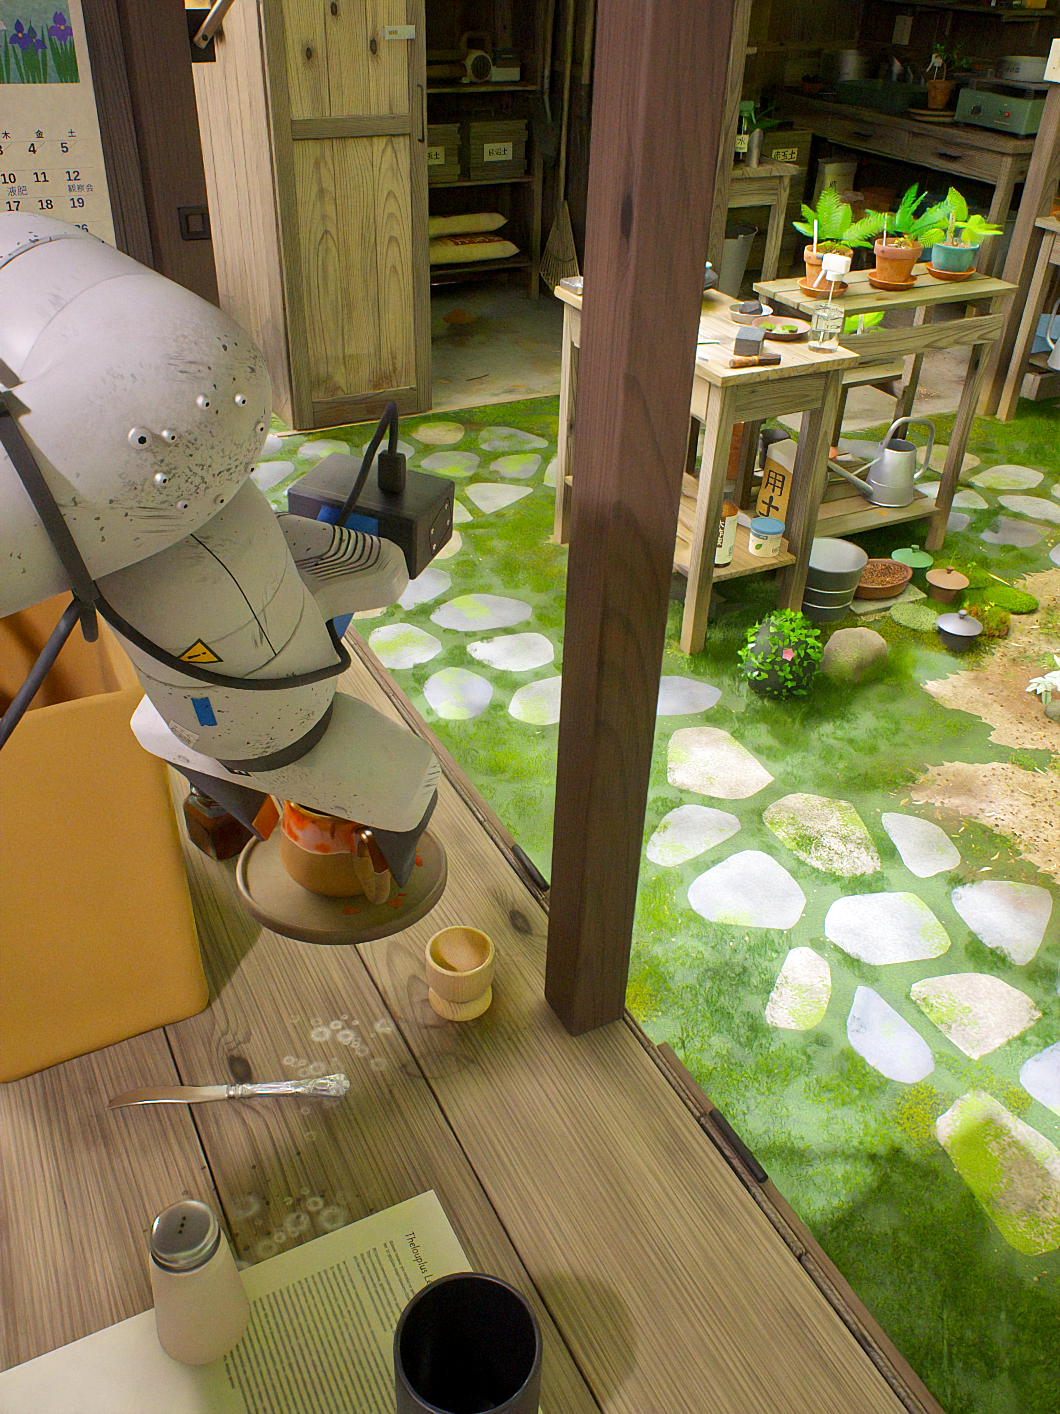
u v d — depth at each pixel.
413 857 0.624
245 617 0.406
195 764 0.540
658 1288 0.786
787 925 2.250
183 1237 0.687
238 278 4.407
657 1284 0.788
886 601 3.281
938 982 2.142
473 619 3.169
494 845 1.148
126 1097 0.889
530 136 5.516
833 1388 0.736
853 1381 0.740
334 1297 0.773
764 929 2.242
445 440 4.202
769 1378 0.740
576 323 3.158
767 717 2.806
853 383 3.453
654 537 0.716
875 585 3.259
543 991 0.996
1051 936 2.247
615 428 0.665
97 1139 0.868
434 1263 0.794
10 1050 0.886
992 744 2.760
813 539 3.032
